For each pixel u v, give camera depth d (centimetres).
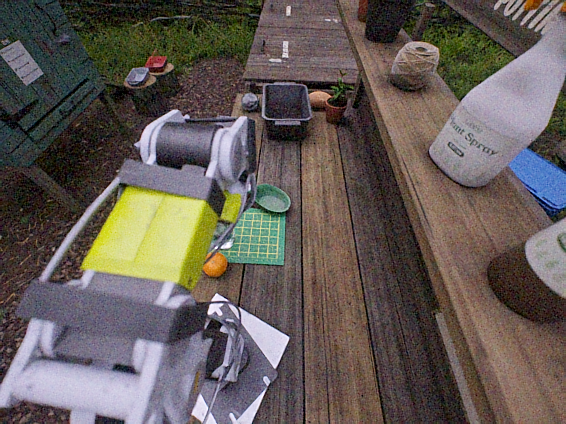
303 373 48.6
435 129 36.3
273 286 57.4
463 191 28.7
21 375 12.3
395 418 43.5
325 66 139.6
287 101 102.0
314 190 76.2
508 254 20.7
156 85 232.7
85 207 174.8
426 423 43.2
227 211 24.2
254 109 101.0
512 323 19.9
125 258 15.4
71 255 151.9
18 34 125.2
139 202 17.6
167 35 356.7
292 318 53.2
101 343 13.3
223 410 41.7
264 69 135.4
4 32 119.0
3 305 133.2
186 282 16.1
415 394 45.6
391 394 45.6
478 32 368.5
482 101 24.3
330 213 70.9
